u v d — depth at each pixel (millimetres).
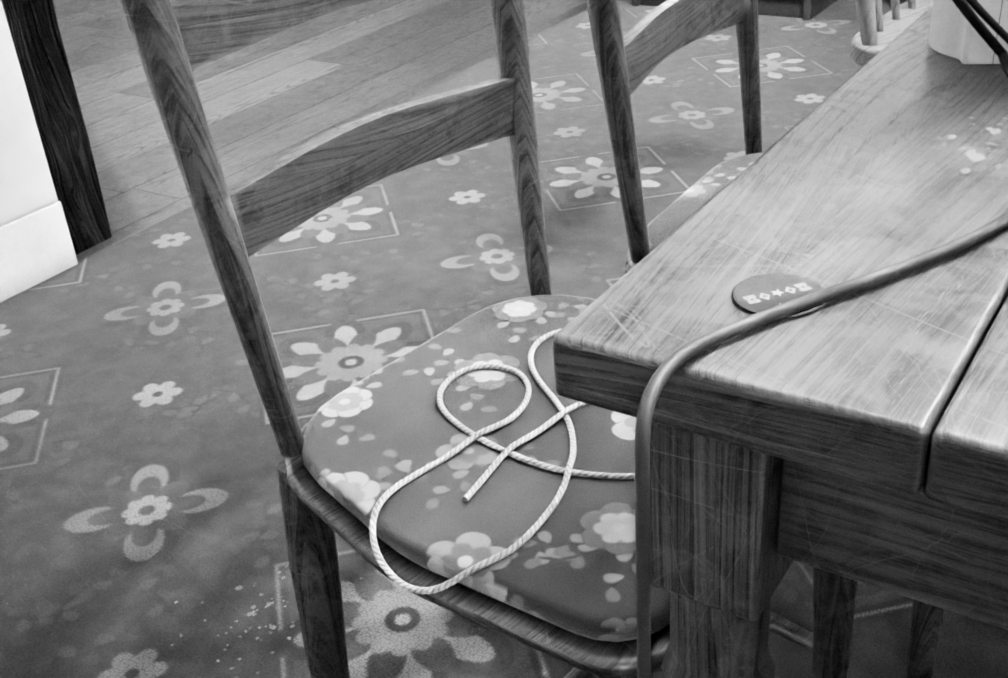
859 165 595
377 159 947
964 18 724
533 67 3333
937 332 444
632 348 448
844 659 1061
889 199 555
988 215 532
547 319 1064
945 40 744
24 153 2191
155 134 3032
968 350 432
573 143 2762
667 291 488
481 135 1021
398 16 3969
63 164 2311
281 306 2118
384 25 3873
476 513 820
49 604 1446
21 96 2159
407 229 2384
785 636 1096
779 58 3248
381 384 983
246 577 1465
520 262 2212
